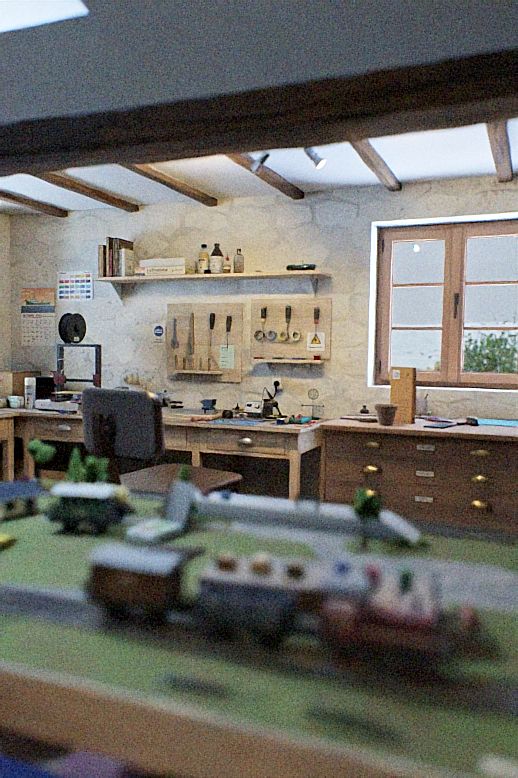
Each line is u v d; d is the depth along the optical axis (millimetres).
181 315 4284
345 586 847
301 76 1717
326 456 3219
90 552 1355
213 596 912
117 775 1398
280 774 729
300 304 3969
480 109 1645
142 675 851
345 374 3904
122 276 4236
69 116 2011
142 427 2647
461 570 1279
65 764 1439
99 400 2781
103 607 986
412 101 1631
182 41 1670
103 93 1899
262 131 1811
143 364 4436
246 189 3896
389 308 3955
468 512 2977
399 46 1581
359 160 3280
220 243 4169
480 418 3586
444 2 1453
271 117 1768
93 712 823
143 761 798
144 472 3163
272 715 763
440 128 1777
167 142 1928
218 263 4057
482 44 1541
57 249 4654
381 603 862
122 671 861
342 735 726
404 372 3292
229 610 904
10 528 1529
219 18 1585
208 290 4220
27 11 1701
